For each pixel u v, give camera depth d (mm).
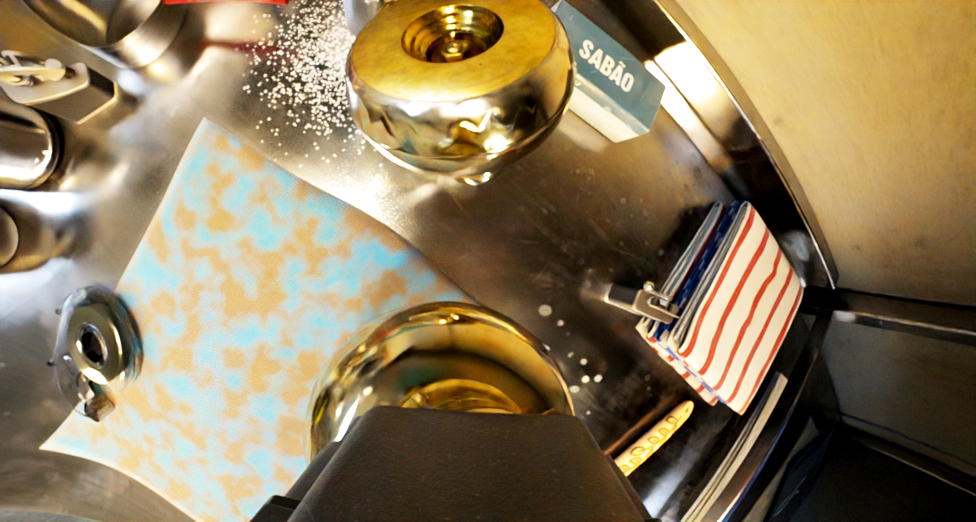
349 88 165
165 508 203
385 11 182
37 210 164
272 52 221
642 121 261
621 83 253
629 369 328
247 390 229
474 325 148
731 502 335
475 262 275
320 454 85
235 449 226
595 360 315
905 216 212
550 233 293
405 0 185
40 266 167
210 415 220
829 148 254
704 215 346
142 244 199
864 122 197
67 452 175
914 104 151
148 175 199
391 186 253
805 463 551
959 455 413
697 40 258
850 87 187
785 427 510
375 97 154
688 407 345
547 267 294
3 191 157
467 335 143
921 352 296
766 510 543
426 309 153
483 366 139
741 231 304
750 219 307
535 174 286
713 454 442
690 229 340
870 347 392
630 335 325
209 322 219
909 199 198
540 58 154
